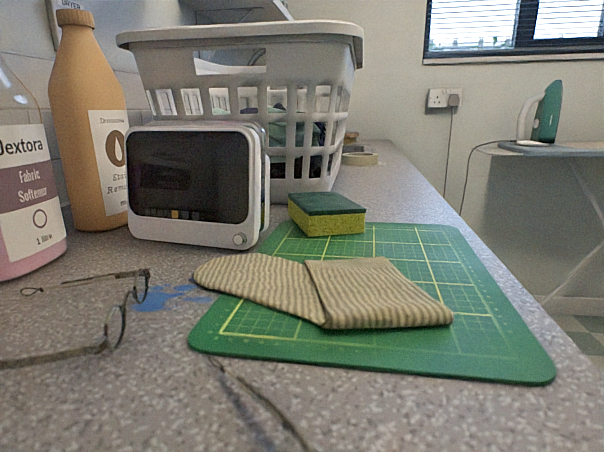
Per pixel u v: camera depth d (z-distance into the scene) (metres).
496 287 0.311
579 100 1.750
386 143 1.698
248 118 0.559
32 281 0.343
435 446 0.169
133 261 0.386
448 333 0.249
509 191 1.915
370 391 0.203
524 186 1.897
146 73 0.557
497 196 1.931
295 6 1.810
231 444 0.172
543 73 1.740
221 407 0.193
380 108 1.889
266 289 0.306
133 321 0.275
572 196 1.878
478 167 1.903
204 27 0.500
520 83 1.765
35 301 0.306
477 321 0.262
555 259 1.982
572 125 1.785
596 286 1.991
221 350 0.235
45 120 0.586
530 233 1.961
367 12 1.772
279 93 0.963
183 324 0.270
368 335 0.248
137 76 0.820
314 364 0.225
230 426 0.181
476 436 0.174
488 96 1.801
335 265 0.348
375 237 0.438
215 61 1.266
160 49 0.536
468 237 0.442
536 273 2.018
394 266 0.346
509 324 0.258
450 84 1.810
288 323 0.263
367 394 0.201
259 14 1.152
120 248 0.424
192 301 0.302
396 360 0.223
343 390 0.204
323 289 0.296
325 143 0.571
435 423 0.181
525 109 1.579
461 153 1.895
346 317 0.248
